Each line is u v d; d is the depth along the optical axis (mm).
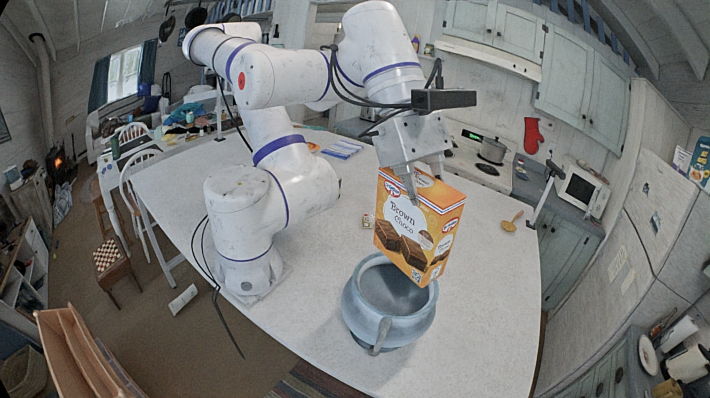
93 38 1367
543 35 1134
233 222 503
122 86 3097
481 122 1964
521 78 1620
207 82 5251
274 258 651
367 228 955
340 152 1479
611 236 1000
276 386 1076
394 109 382
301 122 3078
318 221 949
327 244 852
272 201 564
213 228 525
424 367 513
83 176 2176
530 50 1260
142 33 2797
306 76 375
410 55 356
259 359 1207
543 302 1611
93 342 415
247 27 694
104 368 315
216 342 1216
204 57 479
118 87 2958
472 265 847
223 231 513
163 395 703
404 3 1824
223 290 616
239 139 1525
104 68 2208
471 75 1843
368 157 1518
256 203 516
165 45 3623
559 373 845
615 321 564
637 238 632
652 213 494
